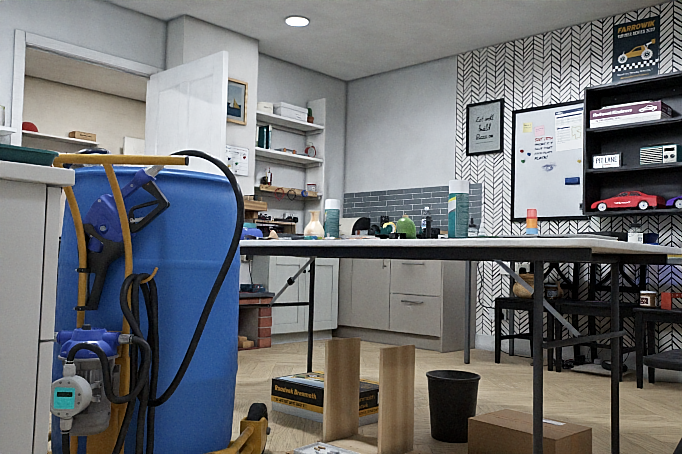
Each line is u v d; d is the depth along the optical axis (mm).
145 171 1645
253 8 4541
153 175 1654
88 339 1510
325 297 5411
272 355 4470
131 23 4637
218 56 4143
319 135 5762
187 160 1461
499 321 4387
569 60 4738
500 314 4397
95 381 1503
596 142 4479
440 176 5470
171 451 1709
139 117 7293
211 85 4199
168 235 1721
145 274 1613
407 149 5732
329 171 6102
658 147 4106
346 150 6252
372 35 5011
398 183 5782
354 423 2393
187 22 4700
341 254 2189
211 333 1791
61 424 1439
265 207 4977
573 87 4705
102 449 1617
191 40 4722
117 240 1634
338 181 6191
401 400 2187
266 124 5518
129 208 1705
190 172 1768
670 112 4196
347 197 6205
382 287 5229
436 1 4341
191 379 1736
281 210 5651
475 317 5145
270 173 5489
